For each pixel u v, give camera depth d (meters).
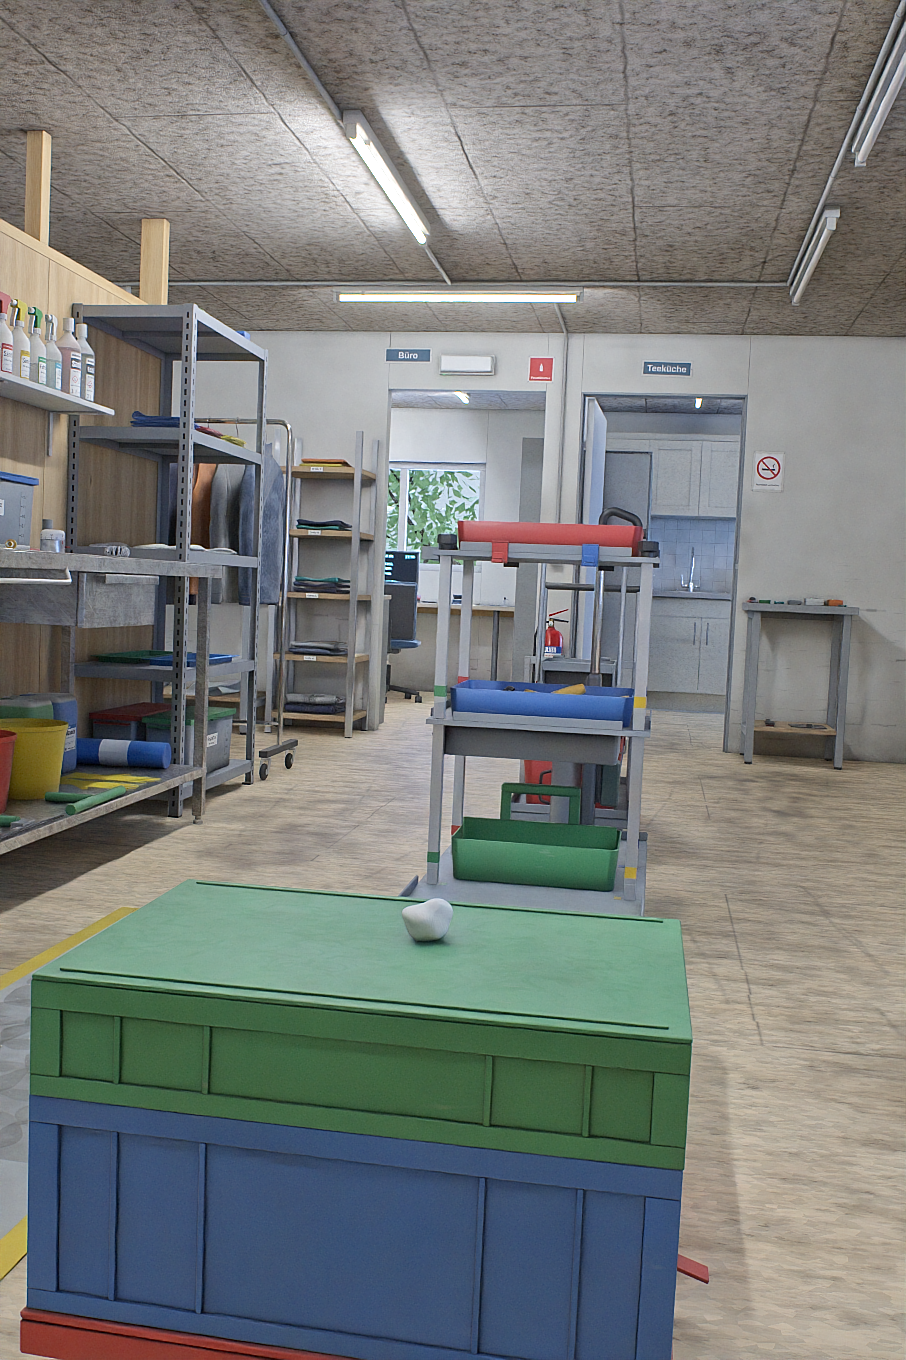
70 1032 1.147
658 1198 1.061
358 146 3.959
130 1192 1.148
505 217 4.924
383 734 7.210
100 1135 1.150
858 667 6.884
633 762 2.770
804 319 6.447
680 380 6.957
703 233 5.018
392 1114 1.100
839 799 5.495
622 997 1.151
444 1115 1.093
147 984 1.130
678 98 3.670
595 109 3.783
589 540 2.792
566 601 7.138
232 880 3.531
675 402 9.360
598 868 2.853
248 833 4.202
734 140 3.985
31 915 3.075
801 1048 2.379
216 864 3.722
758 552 6.940
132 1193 1.148
